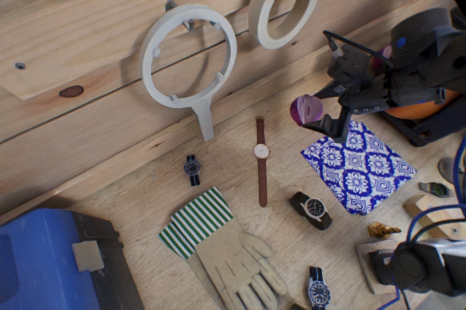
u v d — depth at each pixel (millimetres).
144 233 409
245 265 360
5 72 189
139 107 344
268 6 246
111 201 437
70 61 211
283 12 350
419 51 241
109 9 194
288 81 536
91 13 189
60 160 340
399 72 271
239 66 403
